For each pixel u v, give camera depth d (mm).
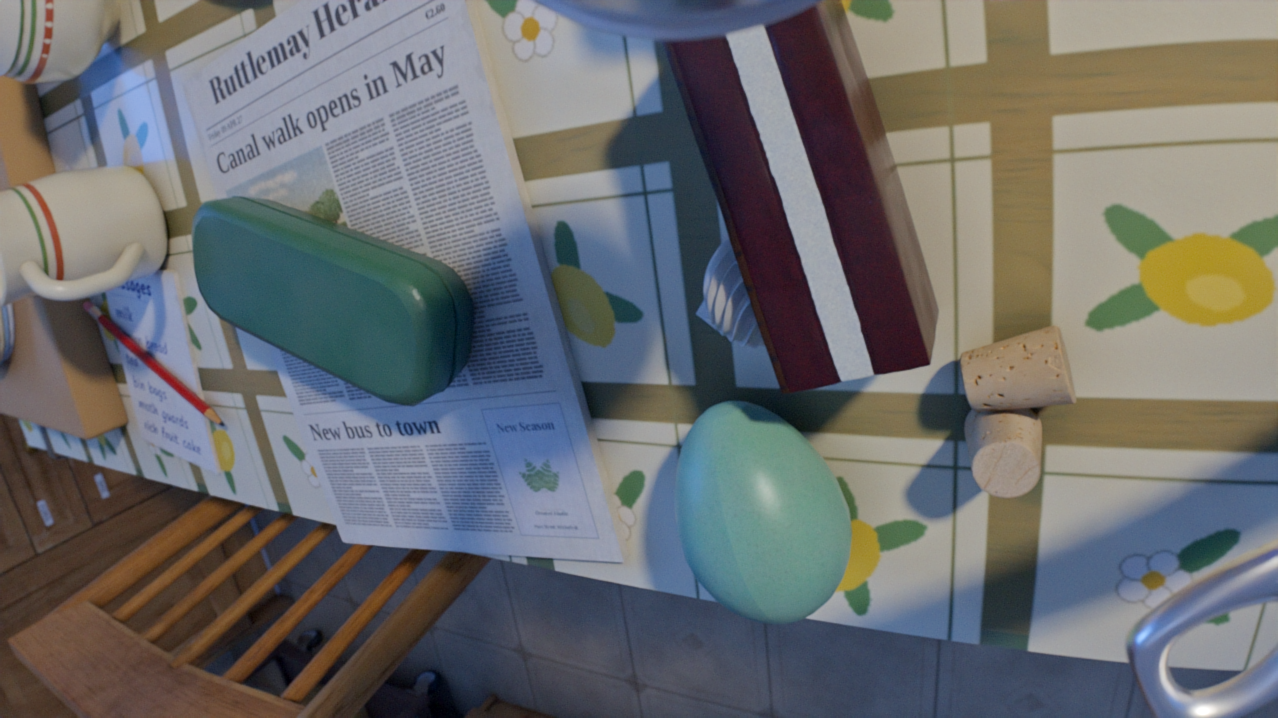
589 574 323
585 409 290
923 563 242
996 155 194
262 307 305
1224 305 174
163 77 364
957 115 195
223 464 458
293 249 282
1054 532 217
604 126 249
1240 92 158
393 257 275
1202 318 178
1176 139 168
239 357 409
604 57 239
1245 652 195
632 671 1412
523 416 303
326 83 296
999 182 196
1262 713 836
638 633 1368
